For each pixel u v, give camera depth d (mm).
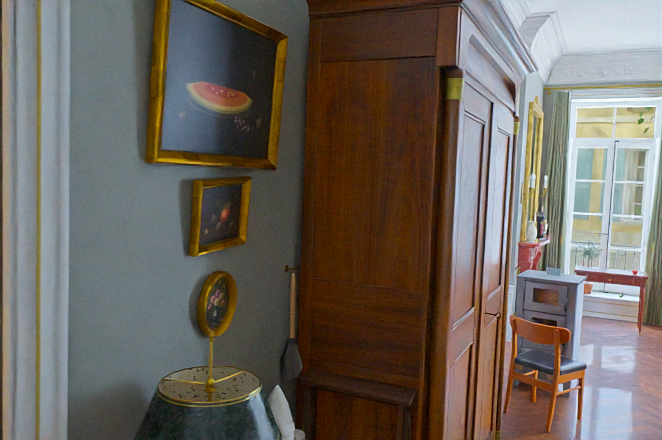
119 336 1507
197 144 1721
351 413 2268
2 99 1200
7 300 1222
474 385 2839
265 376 2197
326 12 2205
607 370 5780
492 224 2998
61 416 1316
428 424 2158
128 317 1532
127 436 1558
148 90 1543
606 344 6740
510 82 3237
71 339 1370
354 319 2243
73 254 1358
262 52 1967
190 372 1618
